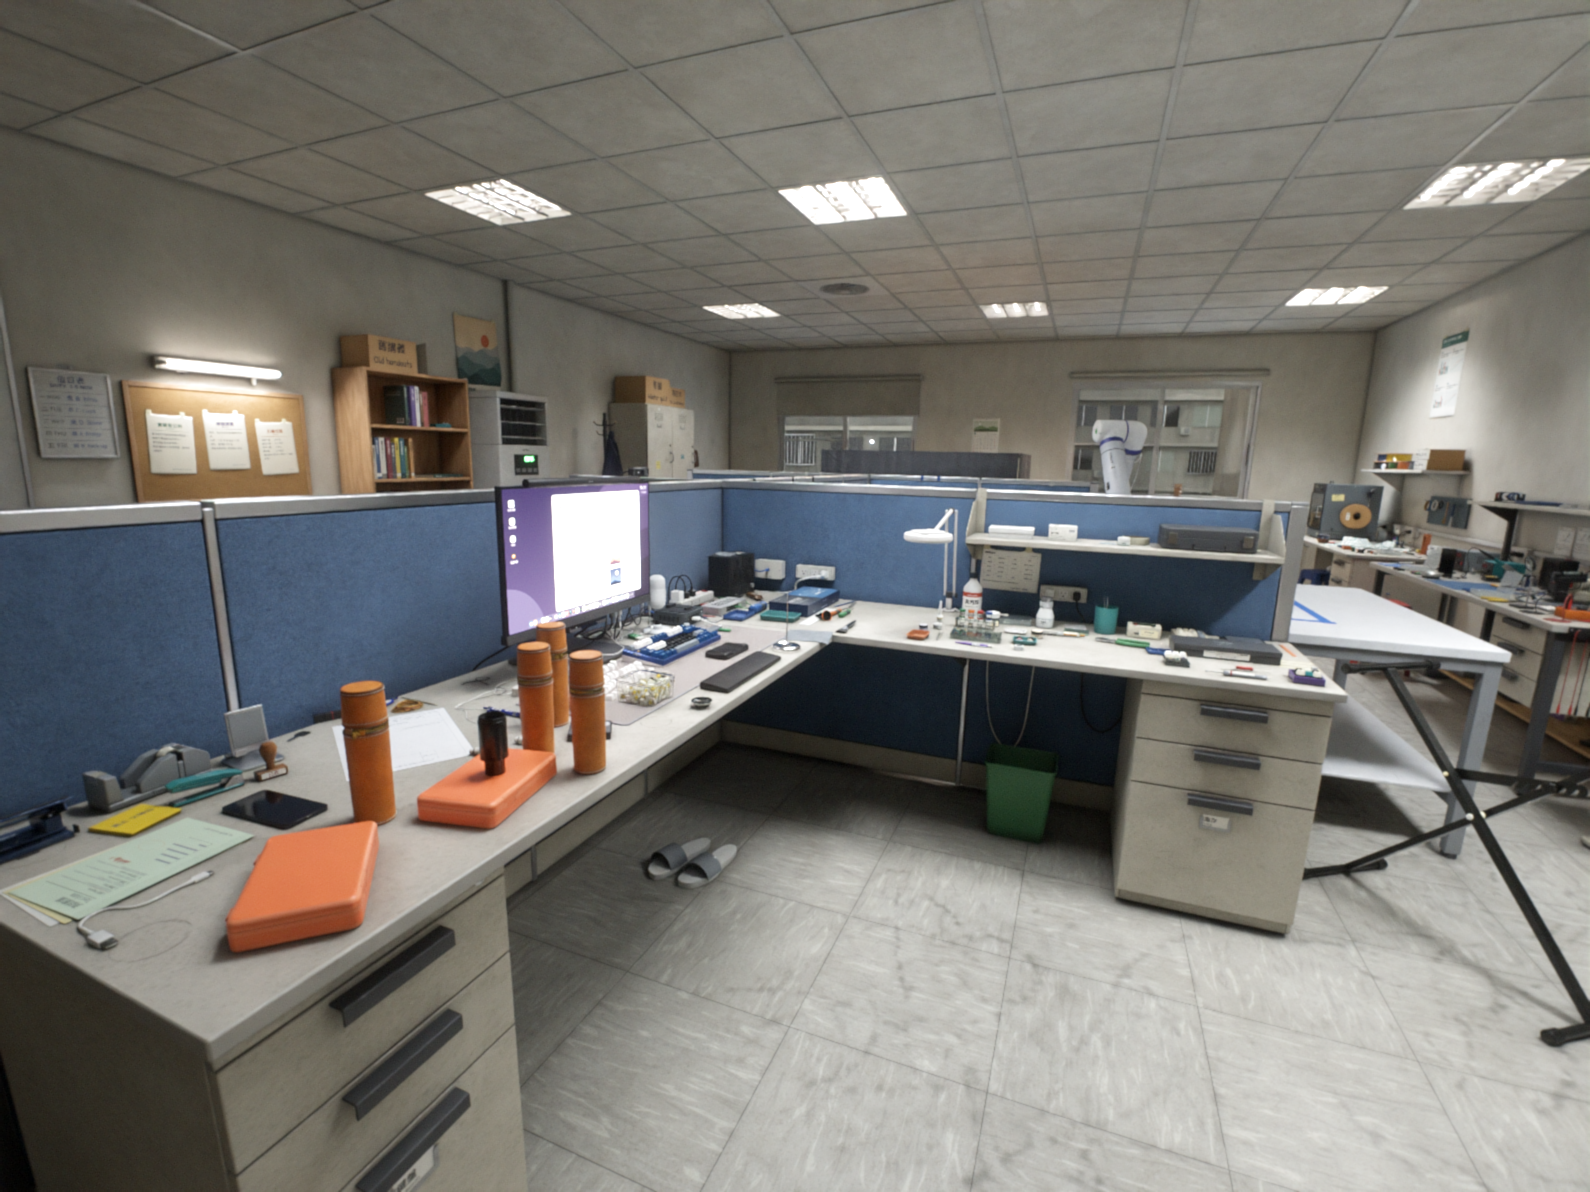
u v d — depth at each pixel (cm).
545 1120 137.8
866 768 302.9
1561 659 272.8
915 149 308.3
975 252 458.1
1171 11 207.6
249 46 234.4
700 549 290.7
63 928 79.9
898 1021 165.2
